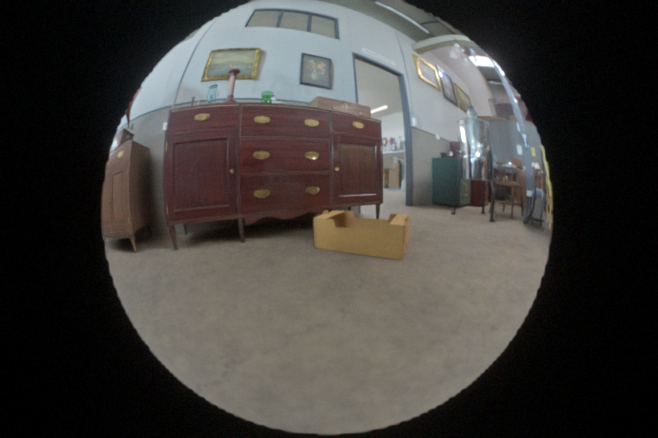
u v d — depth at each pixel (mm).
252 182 1166
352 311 553
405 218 1064
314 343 417
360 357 362
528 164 1378
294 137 1250
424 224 1619
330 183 1427
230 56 1259
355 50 1914
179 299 514
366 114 1580
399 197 3989
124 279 455
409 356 338
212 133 992
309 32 1610
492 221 1542
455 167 2446
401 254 924
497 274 601
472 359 240
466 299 510
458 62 3781
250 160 1139
